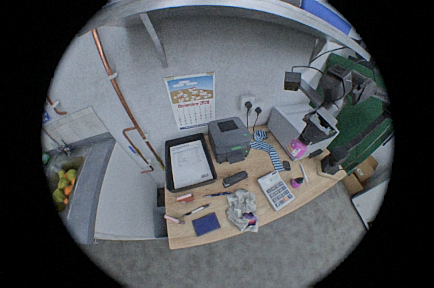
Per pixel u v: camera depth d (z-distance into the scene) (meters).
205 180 0.579
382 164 0.813
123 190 0.594
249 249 0.845
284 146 0.707
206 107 0.657
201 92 0.582
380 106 0.327
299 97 0.781
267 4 0.153
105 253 0.671
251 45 0.459
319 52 0.523
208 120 0.731
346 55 0.547
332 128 0.216
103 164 0.477
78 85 0.337
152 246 0.833
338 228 0.819
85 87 0.361
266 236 0.915
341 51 0.521
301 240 0.835
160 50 0.356
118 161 0.620
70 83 0.310
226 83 0.581
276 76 0.611
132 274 0.599
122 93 0.459
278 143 0.759
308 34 0.434
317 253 0.703
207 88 0.574
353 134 0.531
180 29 0.351
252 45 0.459
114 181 0.536
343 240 0.707
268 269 0.695
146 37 0.334
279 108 0.721
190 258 0.792
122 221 0.484
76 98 0.369
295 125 0.601
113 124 0.552
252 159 0.677
